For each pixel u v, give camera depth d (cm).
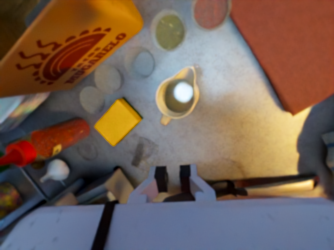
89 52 32.1
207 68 35.2
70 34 24.5
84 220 11.4
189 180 14.9
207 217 10.5
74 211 12.0
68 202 36.5
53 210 12.4
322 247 8.5
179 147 42.1
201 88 36.7
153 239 9.8
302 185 36.3
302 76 30.9
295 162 37.2
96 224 11.0
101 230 10.3
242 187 39.7
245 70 33.8
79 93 43.4
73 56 30.2
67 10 20.3
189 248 9.2
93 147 47.8
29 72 27.1
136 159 45.7
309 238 8.9
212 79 35.6
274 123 35.7
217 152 40.4
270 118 35.6
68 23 22.3
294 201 10.7
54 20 20.6
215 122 38.3
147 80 38.6
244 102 35.7
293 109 32.8
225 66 34.4
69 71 34.4
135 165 46.4
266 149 37.7
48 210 12.4
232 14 30.2
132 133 43.7
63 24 22.0
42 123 49.0
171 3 33.0
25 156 31.0
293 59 30.4
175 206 11.4
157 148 43.3
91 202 39.7
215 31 32.9
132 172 47.5
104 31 28.7
